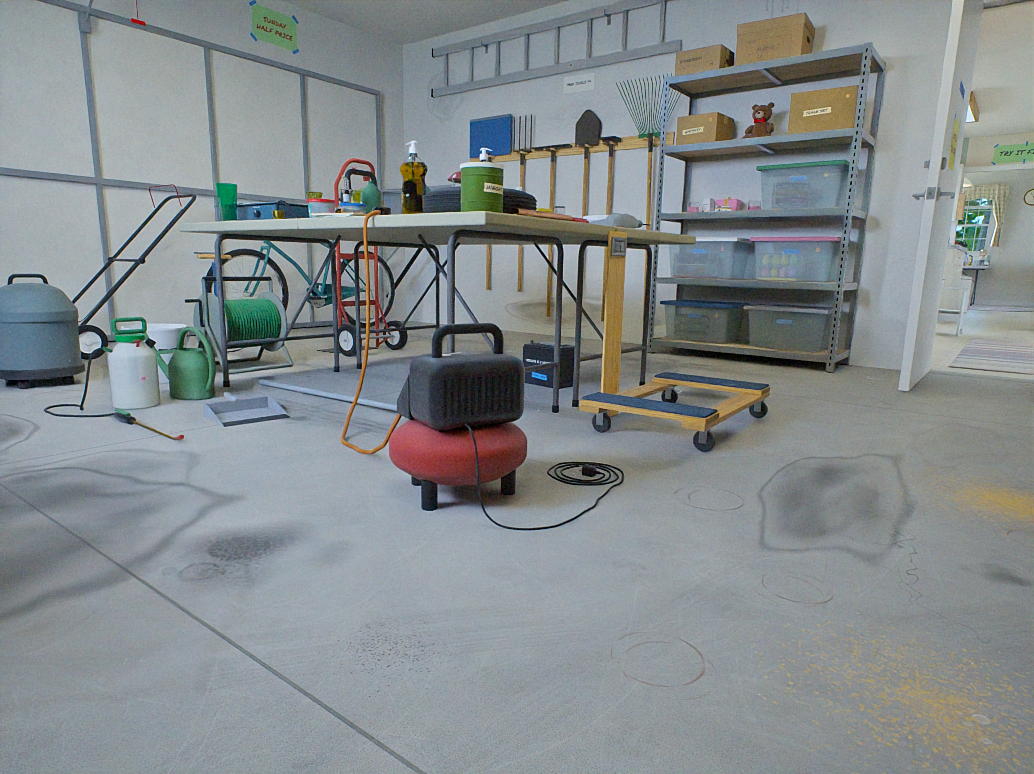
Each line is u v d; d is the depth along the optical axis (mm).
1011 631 1102
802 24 3791
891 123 3874
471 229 2137
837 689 938
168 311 4776
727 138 4301
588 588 1213
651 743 823
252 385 3078
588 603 1159
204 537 1398
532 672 960
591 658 998
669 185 4759
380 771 768
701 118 4214
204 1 4717
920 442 2314
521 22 5335
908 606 1176
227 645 1011
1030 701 923
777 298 4407
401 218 2074
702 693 922
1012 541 1474
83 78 4174
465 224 1917
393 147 6246
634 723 858
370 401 2613
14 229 3997
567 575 1262
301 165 5469
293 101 5335
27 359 2837
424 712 870
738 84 4303
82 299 4332
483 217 1870
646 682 943
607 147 4996
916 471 1975
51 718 846
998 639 1077
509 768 777
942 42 3675
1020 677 977
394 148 6257
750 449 2174
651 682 943
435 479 1535
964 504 1702
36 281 4119
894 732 854
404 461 1550
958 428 2536
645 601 1171
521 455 1610
